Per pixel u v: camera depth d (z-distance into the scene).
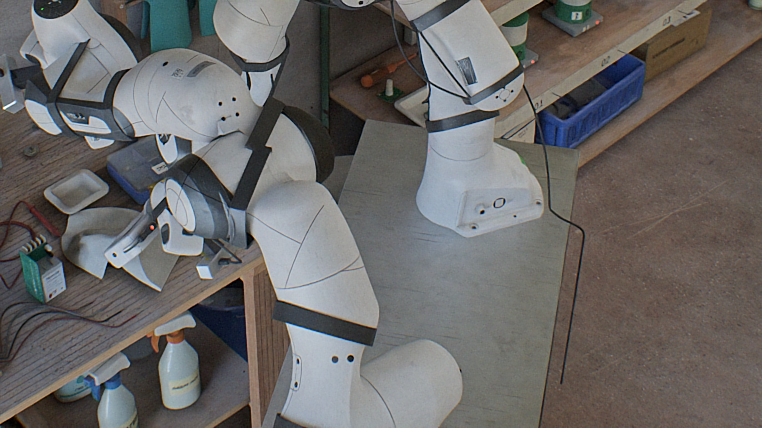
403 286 2.324
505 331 2.241
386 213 2.469
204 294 2.349
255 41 2.096
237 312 3.170
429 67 2.339
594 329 3.452
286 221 1.624
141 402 2.643
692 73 4.138
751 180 3.899
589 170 3.940
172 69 1.767
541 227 2.438
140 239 2.212
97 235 2.365
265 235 1.643
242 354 3.295
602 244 3.698
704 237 3.715
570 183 2.531
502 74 2.197
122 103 1.824
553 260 2.372
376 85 3.529
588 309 3.507
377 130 2.655
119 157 2.585
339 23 3.481
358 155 2.596
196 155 1.687
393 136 2.640
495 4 3.206
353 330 1.631
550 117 3.779
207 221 1.658
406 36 3.666
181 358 2.567
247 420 3.224
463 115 2.330
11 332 2.262
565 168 2.564
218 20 2.108
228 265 2.394
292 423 1.622
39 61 2.128
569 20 3.704
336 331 1.624
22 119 2.712
